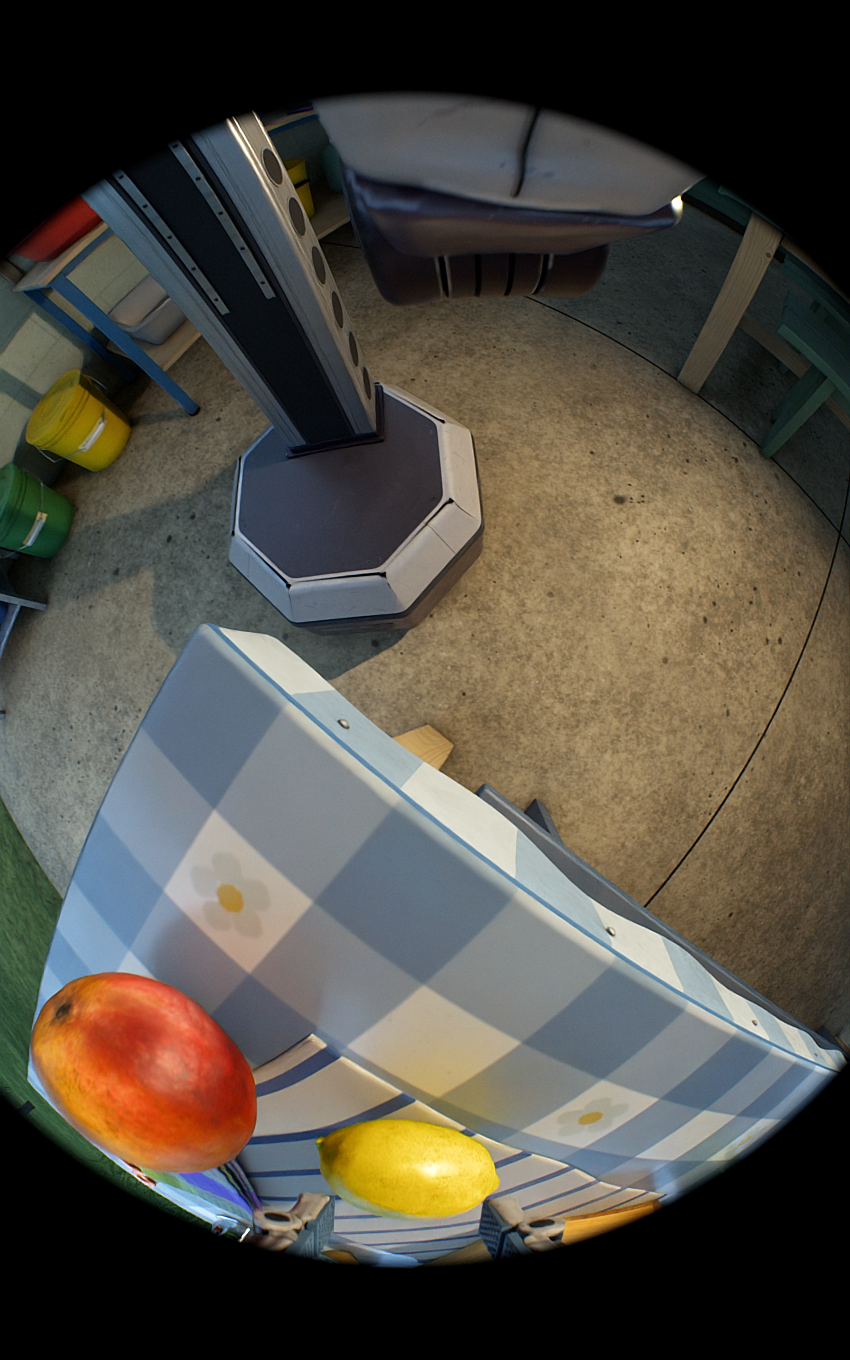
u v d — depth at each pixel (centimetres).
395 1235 14.2
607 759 85.8
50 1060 7.9
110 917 19.0
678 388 86.4
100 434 99.2
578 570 88.9
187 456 106.6
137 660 104.5
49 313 63.1
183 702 18.7
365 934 16.8
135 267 77.6
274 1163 16.5
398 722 92.9
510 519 91.7
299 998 17.1
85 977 13.5
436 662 92.4
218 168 14.6
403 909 16.6
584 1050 14.8
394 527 68.6
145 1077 9.3
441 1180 10.0
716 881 79.2
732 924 77.1
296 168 58.9
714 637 83.2
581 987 15.2
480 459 93.5
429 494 68.1
